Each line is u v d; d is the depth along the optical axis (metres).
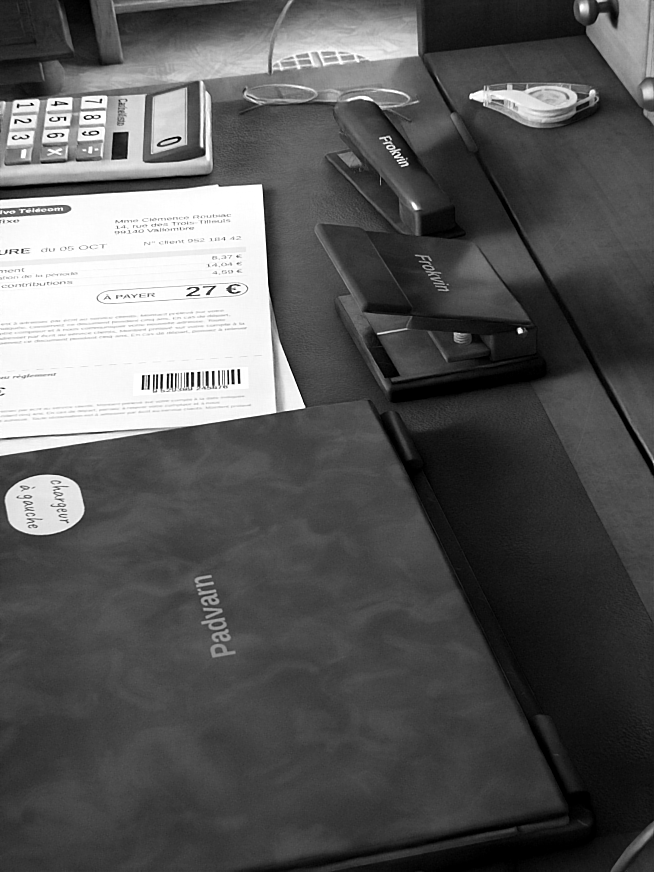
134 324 1.153
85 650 0.874
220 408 1.077
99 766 0.814
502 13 1.450
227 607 0.894
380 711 0.833
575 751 0.852
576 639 0.912
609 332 1.132
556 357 1.112
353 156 1.317
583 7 1.365
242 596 0.900
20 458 0.999
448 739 0.817
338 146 1.343
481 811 0.783
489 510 0.997
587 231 1.230
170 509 0.957
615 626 0.919
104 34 3.044
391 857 0.780
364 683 0.848
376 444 0.995
